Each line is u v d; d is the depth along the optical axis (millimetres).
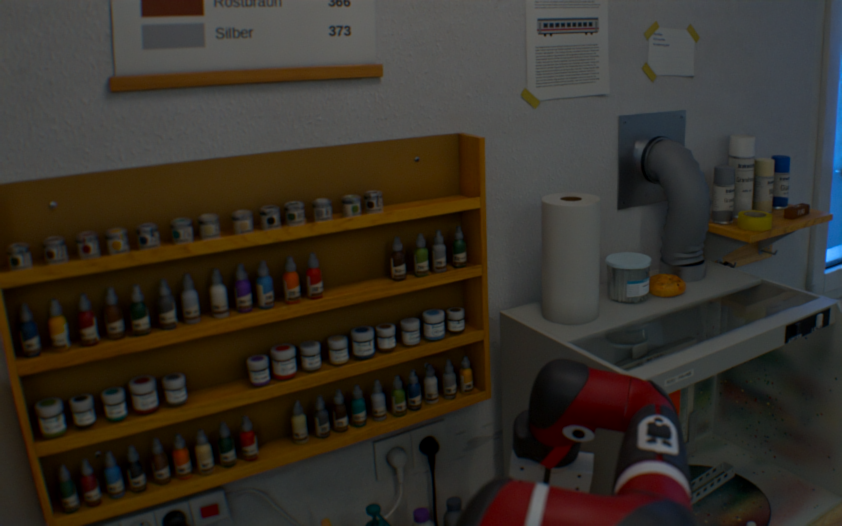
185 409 1120
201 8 1107
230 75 1149
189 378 1186
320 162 1279
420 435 1504
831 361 1641
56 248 983
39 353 989
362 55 1296
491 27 1460
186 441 1197
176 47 1093
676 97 1823
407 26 1346
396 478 1494
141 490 1111
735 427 1879
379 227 1373
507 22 1482
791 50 2085
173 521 1145
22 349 1005
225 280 1203
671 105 1817
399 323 1434
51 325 994
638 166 1764
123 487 1098
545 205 1444
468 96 1455
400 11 1332
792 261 2266
